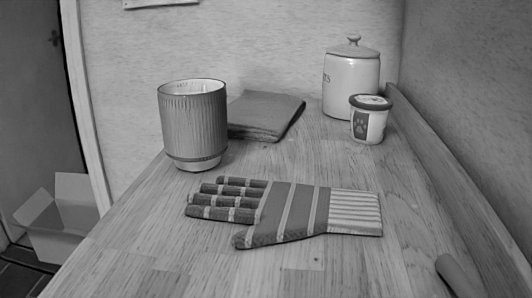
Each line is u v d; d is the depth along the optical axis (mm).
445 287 287
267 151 567
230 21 818
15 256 1469
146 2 808
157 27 847
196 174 496
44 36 1716
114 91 945
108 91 947
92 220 1670
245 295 293
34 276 1363
